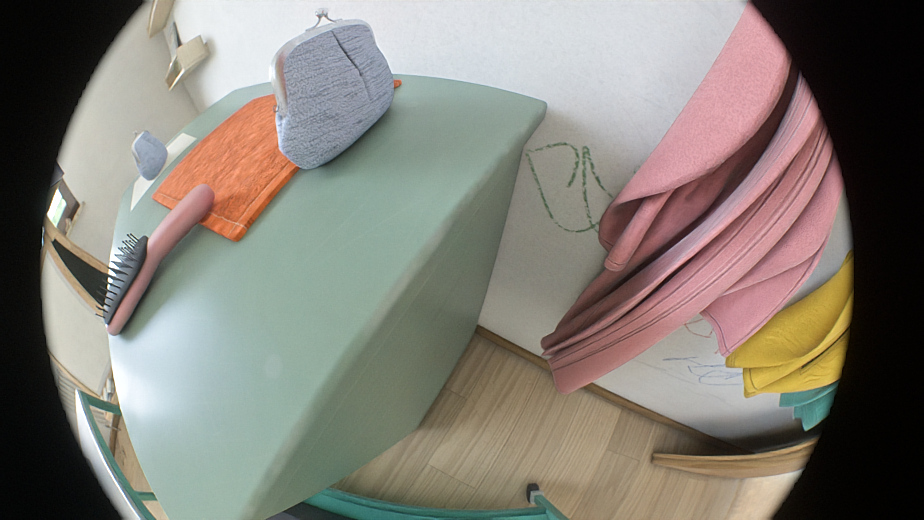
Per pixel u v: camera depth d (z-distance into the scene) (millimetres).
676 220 146
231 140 179
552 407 742
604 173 224
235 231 109
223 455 57
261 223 116
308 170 137
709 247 115
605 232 231
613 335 246
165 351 76
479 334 874
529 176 288
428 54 212
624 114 163
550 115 209
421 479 635
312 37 80
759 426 259
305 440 71
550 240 355
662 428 636
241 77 370
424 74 237
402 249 103
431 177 126
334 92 105
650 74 118
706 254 119
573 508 540
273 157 144
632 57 117
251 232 113
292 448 65
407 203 117
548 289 455
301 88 90
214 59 333
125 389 57
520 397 768
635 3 75
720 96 56
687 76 95
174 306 90
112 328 65
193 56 267
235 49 286
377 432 241
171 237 98
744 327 116
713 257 114
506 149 141
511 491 603
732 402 312
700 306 139
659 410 595
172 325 84
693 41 67
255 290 95
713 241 111
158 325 83
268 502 56
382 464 659
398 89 200
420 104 177
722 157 72
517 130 153
